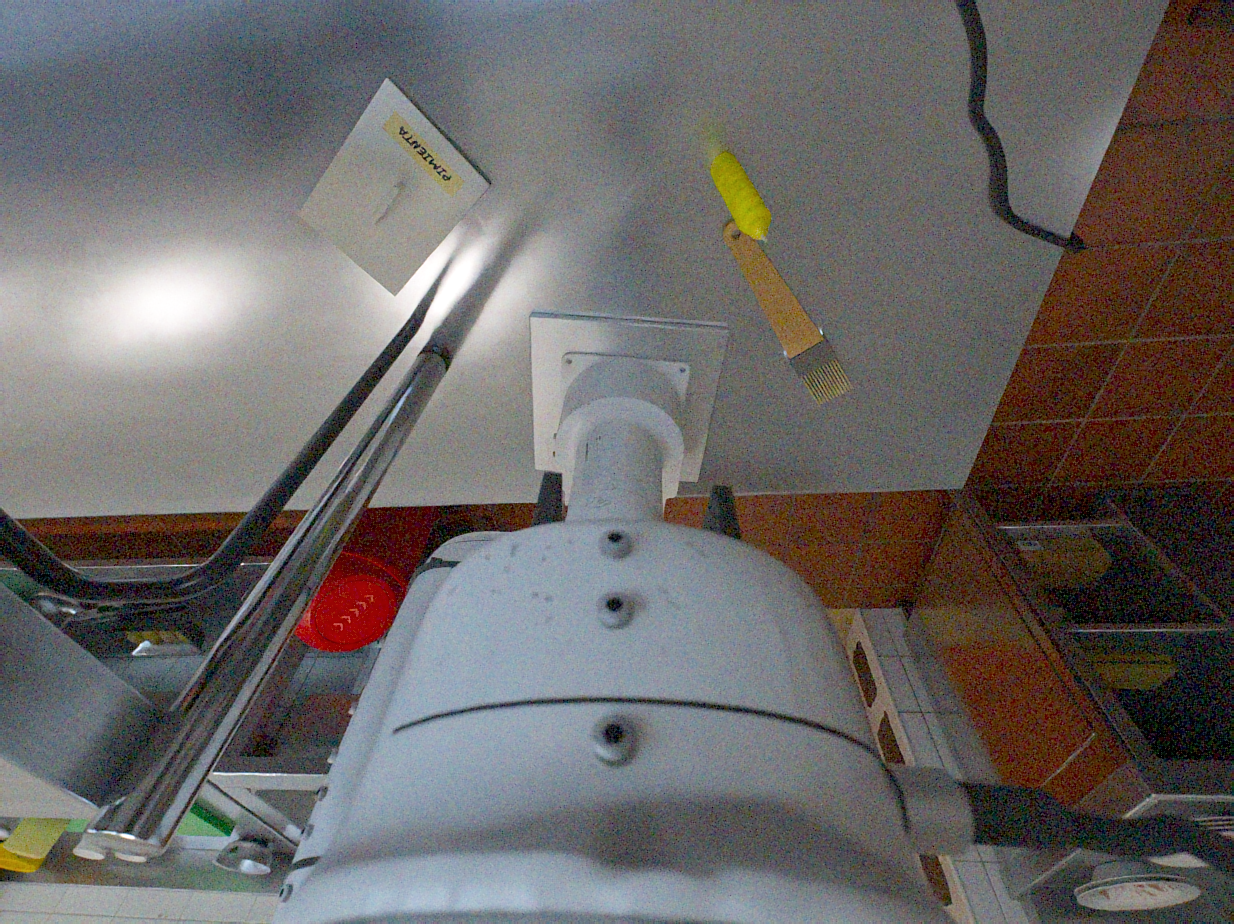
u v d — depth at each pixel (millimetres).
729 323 513
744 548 88
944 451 593
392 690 278
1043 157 415
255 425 624
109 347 568
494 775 57
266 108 422
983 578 1440
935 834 73
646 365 526
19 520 2039
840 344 521
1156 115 1066
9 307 545
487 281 501
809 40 378
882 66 385
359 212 461
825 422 578
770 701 66
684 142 421
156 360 575
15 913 1567
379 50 395
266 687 1421
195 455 658
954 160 419
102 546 2111
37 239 499
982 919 1361
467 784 57
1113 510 1493
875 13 367
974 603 1488
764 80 394
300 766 1231
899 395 552
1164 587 1349
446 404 590
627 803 54
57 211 482
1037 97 391
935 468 609
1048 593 1632
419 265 487
